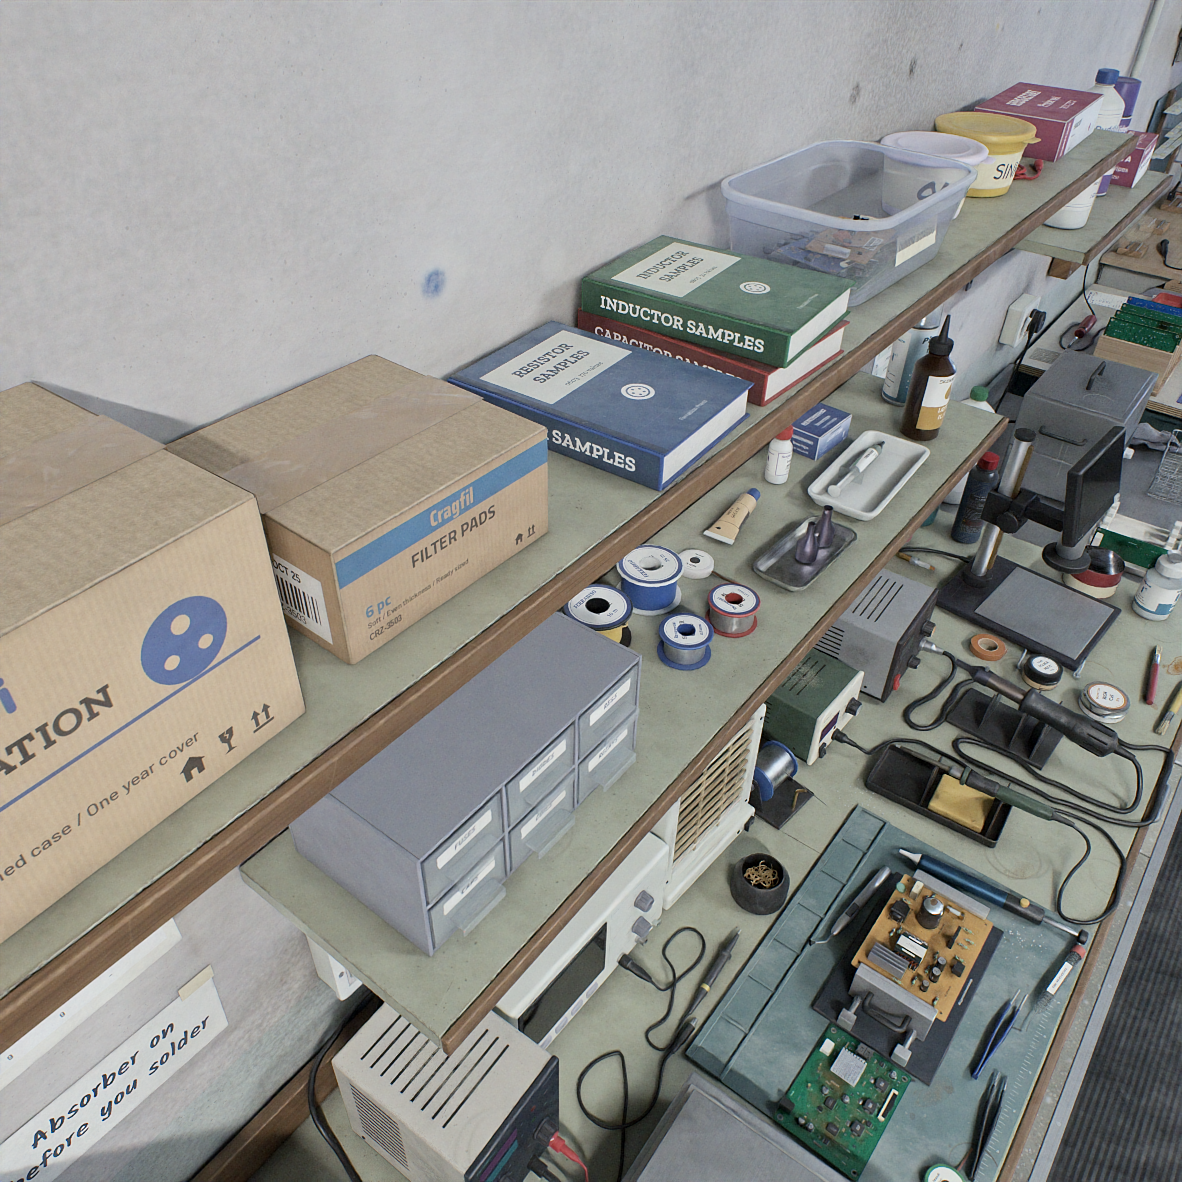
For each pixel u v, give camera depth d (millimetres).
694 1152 910
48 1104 719
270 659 451
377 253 647
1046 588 1680
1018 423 1920
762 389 735
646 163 847
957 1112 1016
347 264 631
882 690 1462
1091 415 1827
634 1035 1075
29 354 493
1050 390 1889
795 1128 998
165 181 514
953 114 1180
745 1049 1064
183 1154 884
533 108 710
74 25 450
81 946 387
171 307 545
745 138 962
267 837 448
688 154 893
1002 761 1396
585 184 792
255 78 531
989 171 1137
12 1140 702
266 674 453
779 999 1109
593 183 800
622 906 1053
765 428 726
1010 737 1423
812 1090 1028
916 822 1309
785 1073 1044
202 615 407
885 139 1084
